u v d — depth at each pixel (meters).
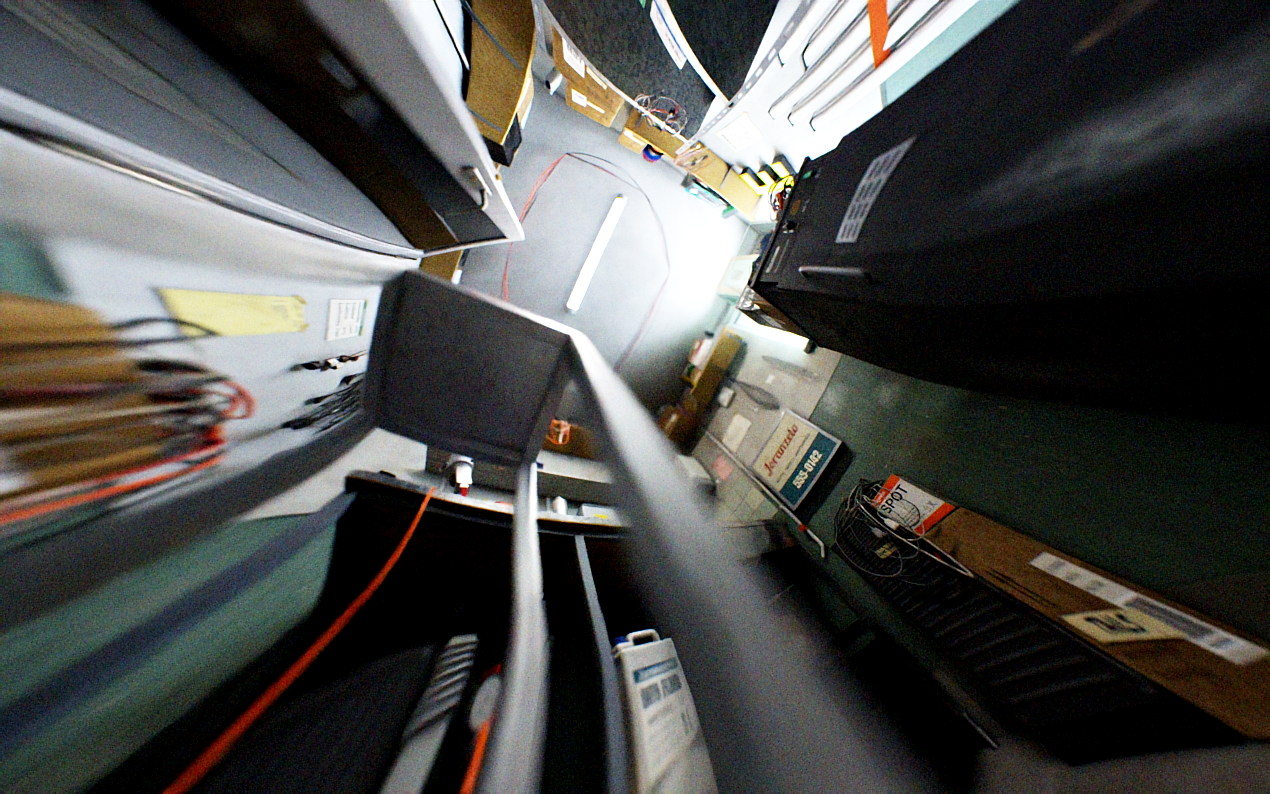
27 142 0.493
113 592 0.653
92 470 0.432
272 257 0.206
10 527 0.390
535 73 1.496
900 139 0.481
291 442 0.904
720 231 2.473
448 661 0.470
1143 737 0.589
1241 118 0.280
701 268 2.565
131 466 0.451
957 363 0.480
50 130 0.481
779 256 0.759
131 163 0.516
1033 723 0.637
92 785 0.520
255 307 0.683
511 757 0.192
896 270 0.417
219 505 0.252
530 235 1.984
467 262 1.895
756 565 1.528
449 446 0.542
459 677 0.459
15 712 0.317
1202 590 0.666
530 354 0.569
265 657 0.598
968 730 0.790
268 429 0.821
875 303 0.458
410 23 0.257
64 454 0.379
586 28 0.923
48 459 0.408
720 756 0.057
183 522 0.239
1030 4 0.426
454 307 0.480
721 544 0.111
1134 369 0.367
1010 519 0.778
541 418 0.592
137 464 0.454
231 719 0.540
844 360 1.484
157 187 0.554
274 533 0.756
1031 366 0.411
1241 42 0.300
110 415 0.383
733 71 0.844
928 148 0.435
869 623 0.863
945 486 0.874
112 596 0.649
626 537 0.138
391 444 1.314
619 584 1.098
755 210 1.935
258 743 0.380
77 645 0.605
